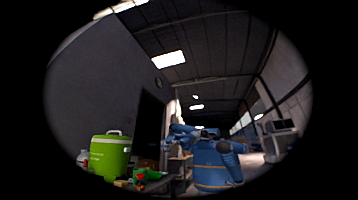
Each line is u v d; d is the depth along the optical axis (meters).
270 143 3.331
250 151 8.213
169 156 2.113
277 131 3.454
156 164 2.342
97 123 0.906
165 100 2.529
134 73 1.590
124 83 1.349
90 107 0.878
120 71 1.316
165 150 0.657
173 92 3.257
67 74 0.734
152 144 2.859
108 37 1.184
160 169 1.786
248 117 11.196
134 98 1.481
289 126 3.519
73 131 0.701
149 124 3.541
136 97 1.527
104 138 0.537
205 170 0.993
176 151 2.529
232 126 22.097
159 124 3.449
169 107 2.687
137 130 3.529
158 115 3.642
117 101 1.187
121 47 1.395
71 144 0.655
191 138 0.747
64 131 0.641
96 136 0.548
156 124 3.476
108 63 1.150
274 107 5.751
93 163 0.466
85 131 0.788
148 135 3.334
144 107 3.761
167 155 2.041
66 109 0.693
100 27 1.069
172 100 3.017
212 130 1.204
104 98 1.033
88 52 0.926
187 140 0.710
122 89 1.297
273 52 4.927
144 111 3.655
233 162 0.667
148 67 2.048
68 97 0.722
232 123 21.546
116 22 1.335
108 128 1.001
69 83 0.743
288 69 4.211
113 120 1.081
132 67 1.568
